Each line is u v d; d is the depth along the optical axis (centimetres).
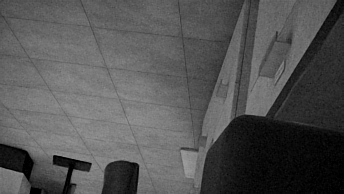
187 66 310.3
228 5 249.2
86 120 419.1
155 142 439.0
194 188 286.5
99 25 284.9
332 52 84.8
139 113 387.8
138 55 308.1
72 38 302.8
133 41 294.4
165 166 494.6
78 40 303.8
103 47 306.4
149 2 257.7
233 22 261.3
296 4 116.0
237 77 208.8
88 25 286.8
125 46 301.0
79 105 393.1
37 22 293.0
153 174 525.1
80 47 311.0
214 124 265.0
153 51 300.9
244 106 203.9
